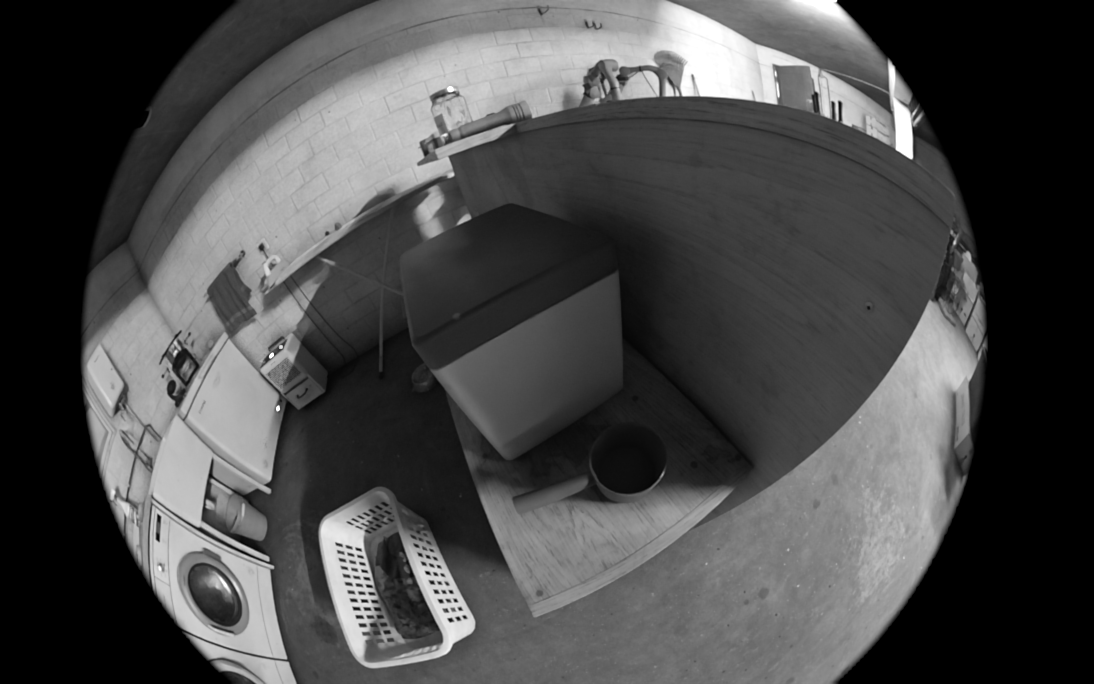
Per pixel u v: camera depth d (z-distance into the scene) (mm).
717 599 450
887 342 65
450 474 1026
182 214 522
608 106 194
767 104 76
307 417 1498
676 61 1307
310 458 1227
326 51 570
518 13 842
